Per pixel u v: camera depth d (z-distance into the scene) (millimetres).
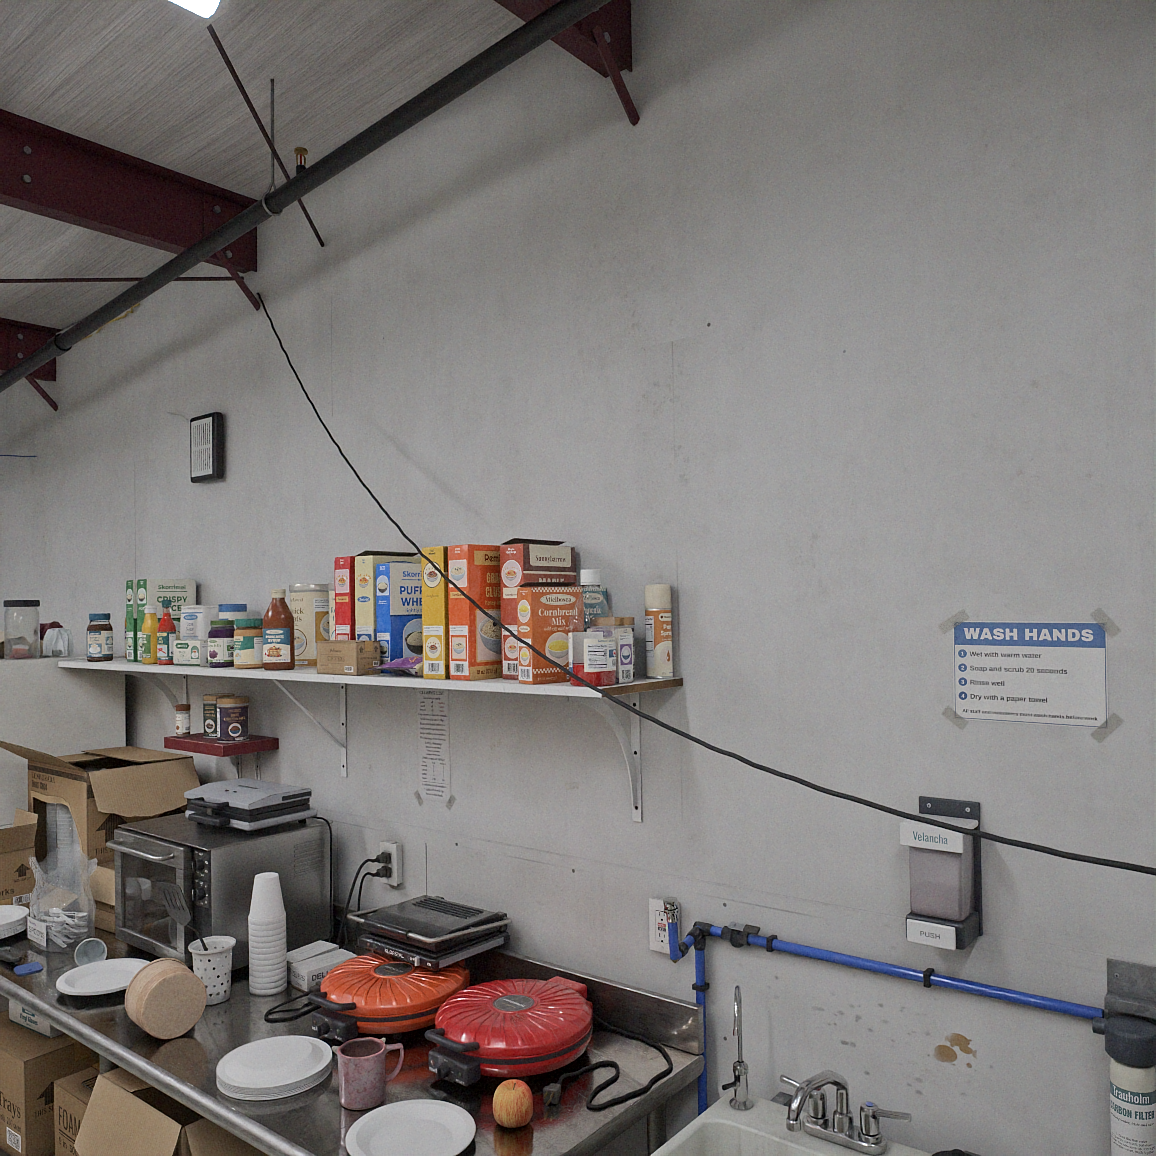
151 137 2661
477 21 2281
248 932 2521
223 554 3262
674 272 2136
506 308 2453
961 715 1739
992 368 1712
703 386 2087
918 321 1796
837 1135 1746
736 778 2027
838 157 1897
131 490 3669
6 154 2559
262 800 2586
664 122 2156
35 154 2618
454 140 2579
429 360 2631
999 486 1703
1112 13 1593
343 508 2858
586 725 2279
